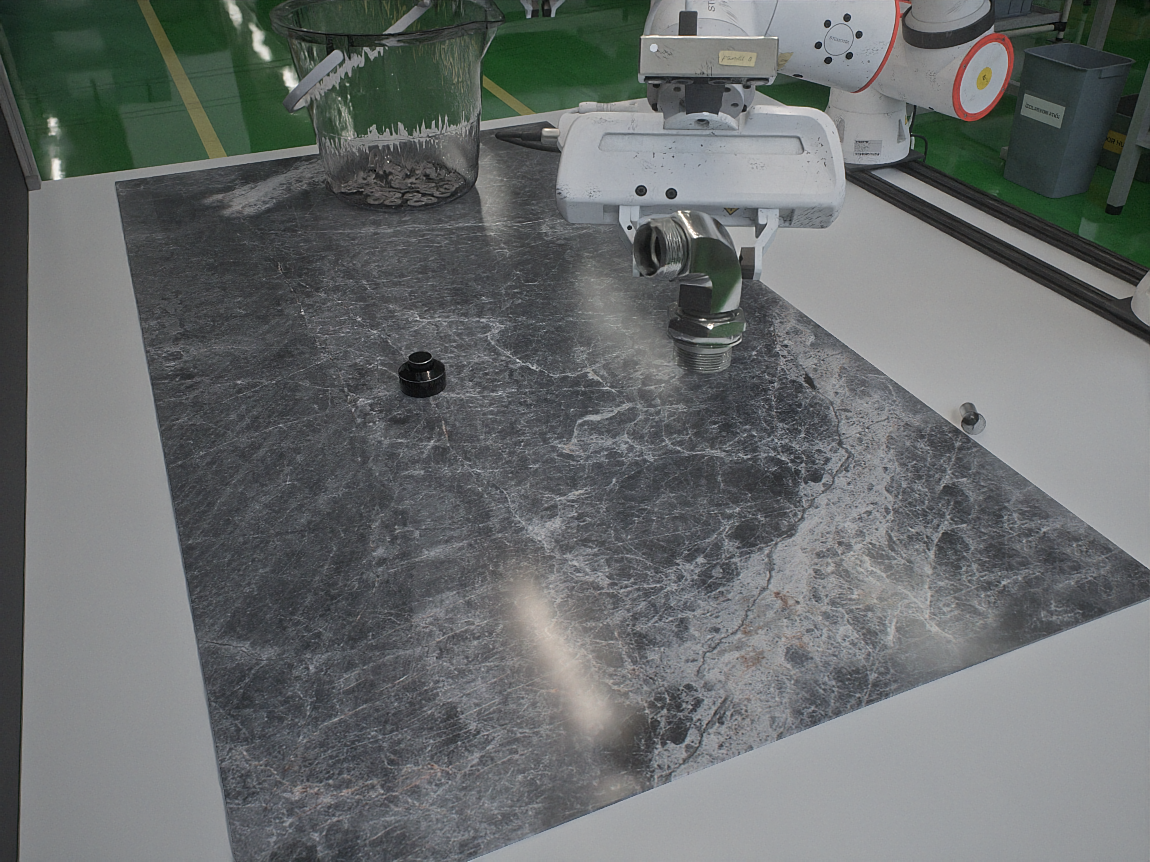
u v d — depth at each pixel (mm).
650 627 806
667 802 678
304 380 1122
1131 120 3314
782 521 912
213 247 1416
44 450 1022
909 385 1105
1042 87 3493
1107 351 1159
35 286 1326
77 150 4111
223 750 714
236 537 903
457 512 928
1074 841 654
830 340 1182
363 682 763
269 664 779
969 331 1202
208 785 694
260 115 4476
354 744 716
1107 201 3463
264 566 871
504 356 1160
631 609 823
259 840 656
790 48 785
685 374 1123
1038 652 785
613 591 840
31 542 906
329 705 745
